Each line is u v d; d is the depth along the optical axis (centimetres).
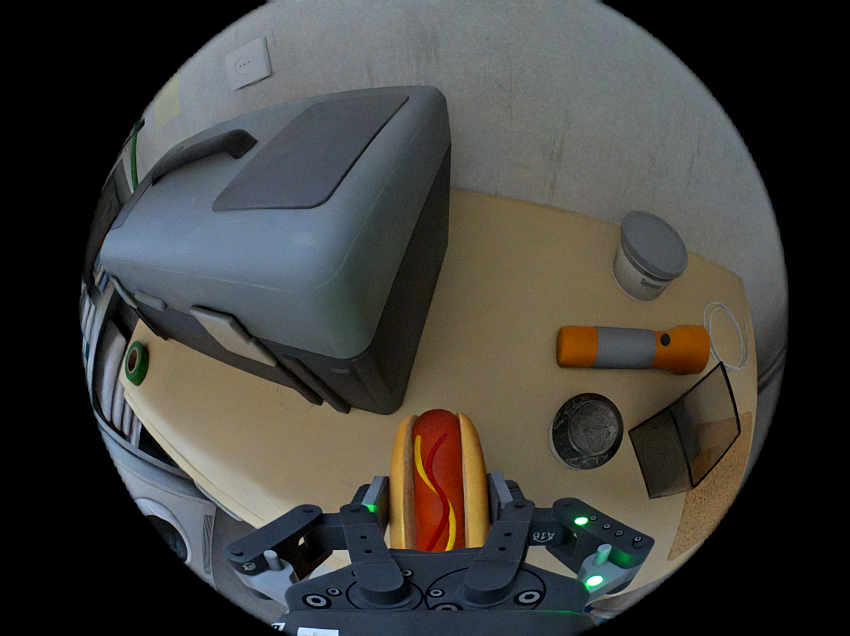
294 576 6.7
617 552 6.2
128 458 47.9
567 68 22.2
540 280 32.4
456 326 30.3
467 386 27.3
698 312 29.0
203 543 71.1
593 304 30.6
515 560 6.6
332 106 19.3
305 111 19.7
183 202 15.7
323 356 15.8
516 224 36.7
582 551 8.0
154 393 27.3
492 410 26.0
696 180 25.3
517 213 37.7
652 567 14.5
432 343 29.5
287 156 15.6
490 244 35.2
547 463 23.2
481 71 25.9
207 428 25.5
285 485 23.0
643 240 26.6
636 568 5.2
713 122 16.3
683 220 31.1
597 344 24.6
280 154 15.9
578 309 30.4
